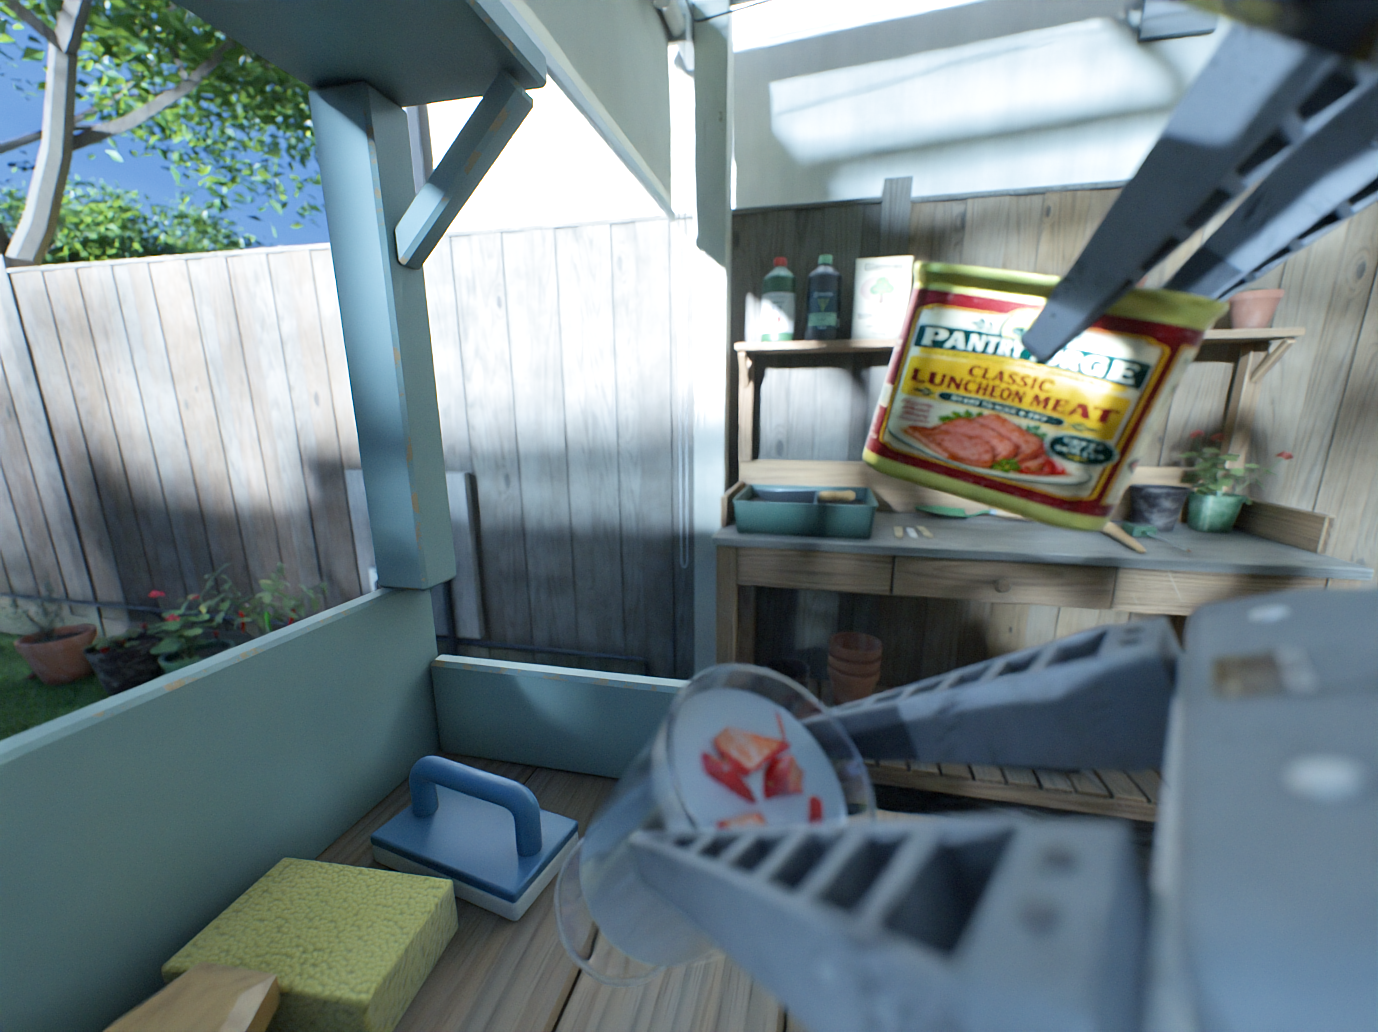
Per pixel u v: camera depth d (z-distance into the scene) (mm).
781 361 1808
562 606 2200
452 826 374
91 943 256
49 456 2627
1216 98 136
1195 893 53
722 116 1555
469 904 340
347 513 2329
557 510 2109
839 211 1673
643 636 2157
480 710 466
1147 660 126
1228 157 137
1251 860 54
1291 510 1344
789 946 86
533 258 1910
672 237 1801
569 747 454
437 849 354
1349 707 72
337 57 326
